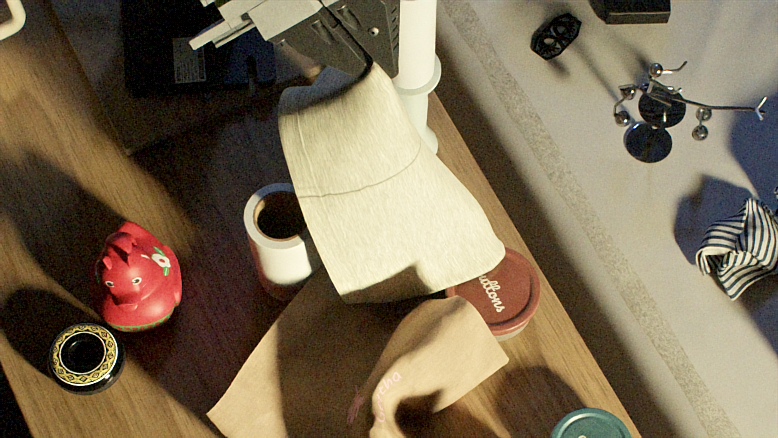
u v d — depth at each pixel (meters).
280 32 0.768
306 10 0.753
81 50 1.088
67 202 1.050
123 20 1.087
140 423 0.983
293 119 0.841
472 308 0.926
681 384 1.169
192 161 1.063
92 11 1.102
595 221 1.222
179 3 1.059
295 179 0.868
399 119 0.814
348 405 0.986
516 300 0.986
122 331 1.010
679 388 1.170
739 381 1.160
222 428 0.942
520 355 1.001
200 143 1.069
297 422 0.961
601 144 1.247
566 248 1.241
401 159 0.843
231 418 0.937
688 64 1.277
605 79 1.272
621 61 1.279
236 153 1.066
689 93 1.266
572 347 1.003
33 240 1.038
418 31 0.883
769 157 1.240
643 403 1.221
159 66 1.071
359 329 0.998
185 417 0.985
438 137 1.070
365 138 0.822
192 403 0.989
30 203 1.050
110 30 1.095
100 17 1.100
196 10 1.070
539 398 0.988
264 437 0.947
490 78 1.285
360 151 0.832
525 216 1.304
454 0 1.311
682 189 1.229
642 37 1.289
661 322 1.184
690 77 1.272
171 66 1.071
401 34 0.886
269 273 0.972
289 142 0.851
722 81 1.270
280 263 0.946
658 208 1.222
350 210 0.878
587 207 1.227
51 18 1.112
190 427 0.982
